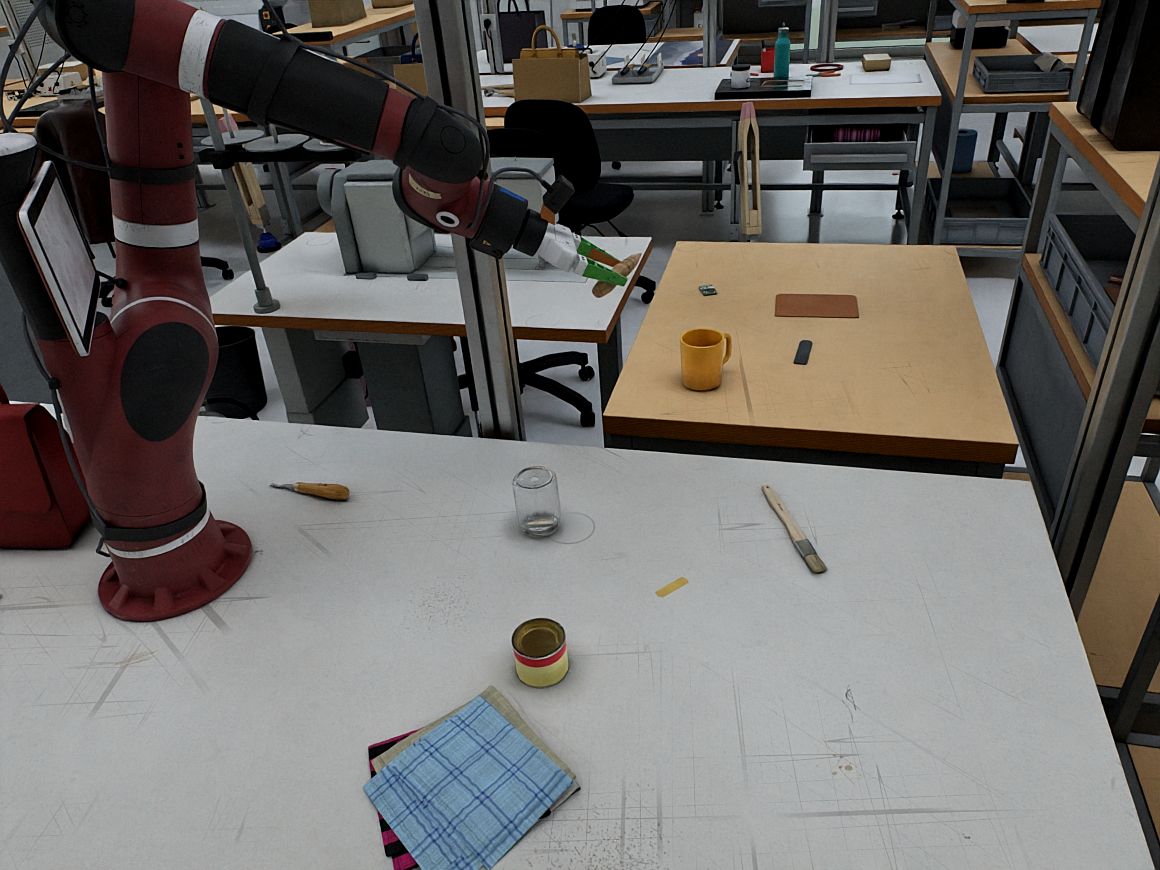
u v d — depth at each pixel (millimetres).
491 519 1271
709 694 966
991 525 1175
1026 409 1895
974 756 874
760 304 1843
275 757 938
